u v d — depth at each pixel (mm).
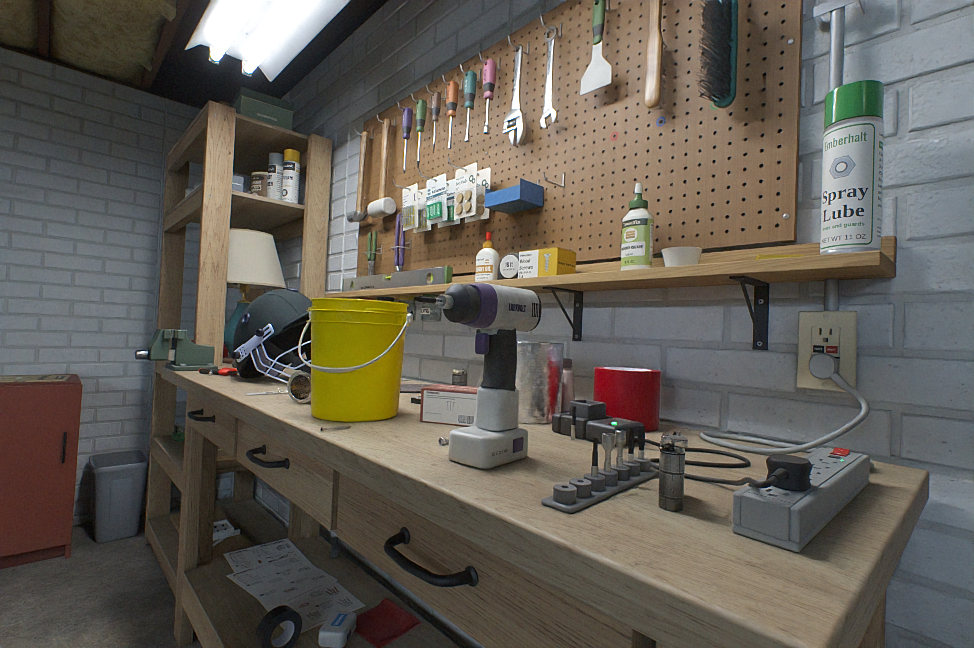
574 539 361
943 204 636
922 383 644
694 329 872
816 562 340
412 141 1542
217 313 1710
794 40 752
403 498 512
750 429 796
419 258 1483
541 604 439
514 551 392
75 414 2043
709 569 322
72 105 2341
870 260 583
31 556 2000
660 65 878
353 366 771
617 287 942
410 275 1405
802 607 280
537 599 443
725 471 572
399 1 1691
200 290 1672
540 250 1002
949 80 638
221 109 1710
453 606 529
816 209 742
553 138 1107
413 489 500
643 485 503
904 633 648
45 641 1522
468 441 547
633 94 958
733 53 783
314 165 1945
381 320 787
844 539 383
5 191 2187
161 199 2596
